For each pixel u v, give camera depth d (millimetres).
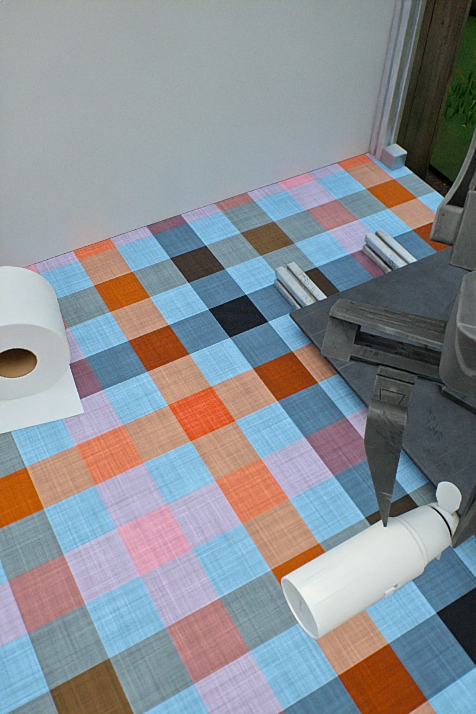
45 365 747
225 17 810
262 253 941
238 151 966
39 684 577
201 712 566
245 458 728
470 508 357
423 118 2236
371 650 601
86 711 564
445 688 581
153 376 798
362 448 738
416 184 1052
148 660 592
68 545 660
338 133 1042
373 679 585
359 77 984
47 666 587
